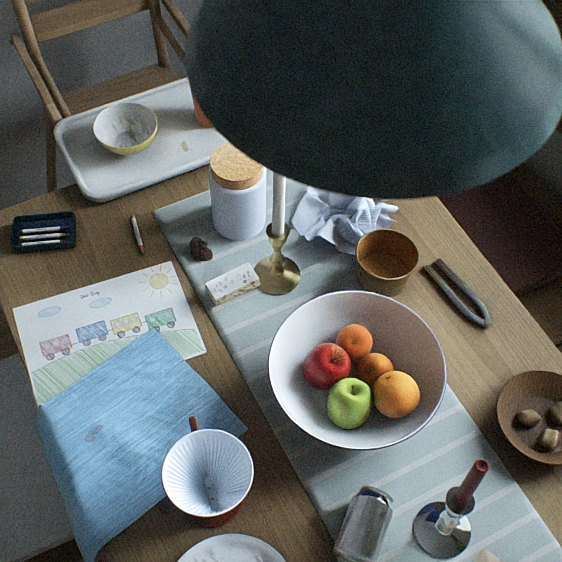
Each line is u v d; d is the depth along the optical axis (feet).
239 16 2.313
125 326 4.847
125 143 5.547
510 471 4.419
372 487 4.148
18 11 5.884
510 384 4.572
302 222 5.266
